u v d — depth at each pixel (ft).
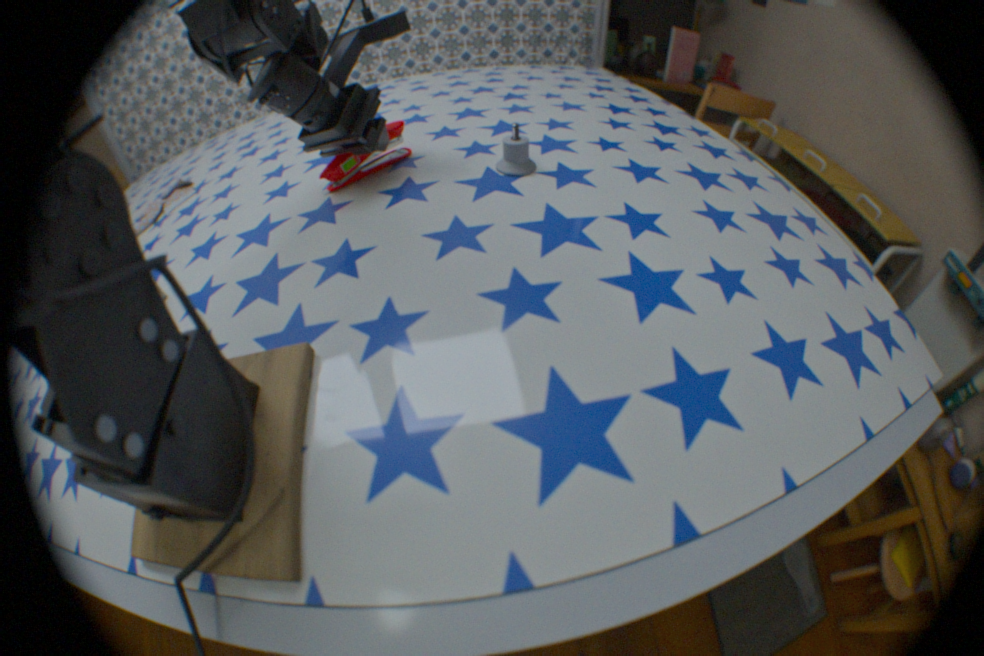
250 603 0.402
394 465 0.570
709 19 3.521
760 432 0.583
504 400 0.645
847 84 1.961
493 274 0.845
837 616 1.833
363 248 0.928
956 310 1.334
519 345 0.718
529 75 2.327
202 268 0.944
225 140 2.108
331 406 0.636
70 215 0.166
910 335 0.724
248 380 0.574
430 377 0.676
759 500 0.504
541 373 0.678
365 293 0.818
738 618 2.088
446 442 0.597
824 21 1.762
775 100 3.132
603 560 0.473
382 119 1.006
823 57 2.077
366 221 1.012
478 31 2.330
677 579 0.450
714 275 0.850
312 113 0.845
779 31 2.466
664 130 1.550
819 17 1.789
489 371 0.683
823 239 1.013
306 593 0.424
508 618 0.430
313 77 0.766
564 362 0.693
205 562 0.393
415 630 0.414
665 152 1.348
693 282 0.831
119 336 0.267
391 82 2.446
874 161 2.056
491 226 0.966
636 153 1.315
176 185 1.425
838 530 2.161
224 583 0.406
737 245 0.939
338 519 0.507
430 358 0.702
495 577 0.462
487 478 0.559
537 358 0.699
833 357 0.682
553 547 0.489
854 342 0.710
